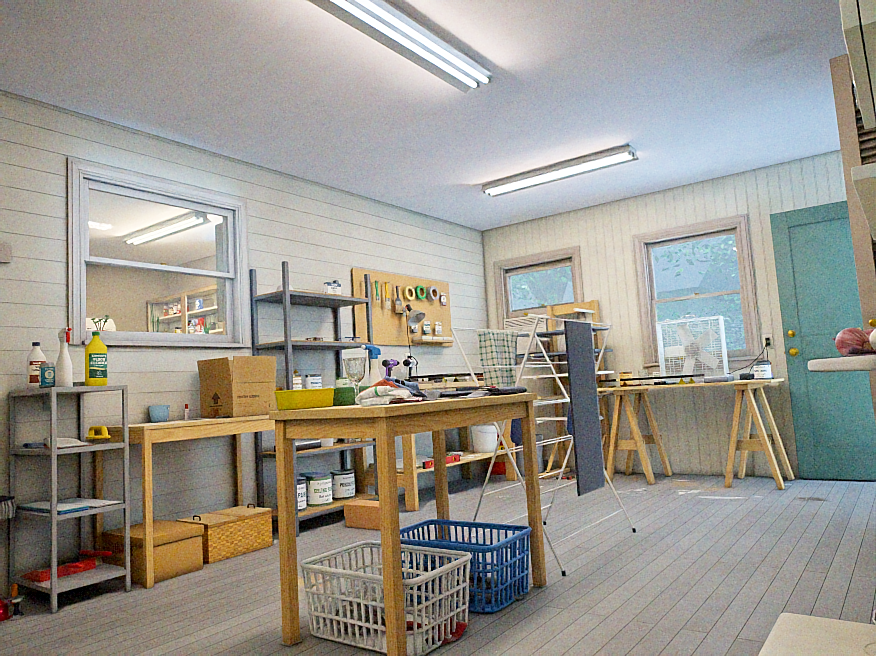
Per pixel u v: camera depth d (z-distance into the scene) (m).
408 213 5.774
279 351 4.430
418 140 4.191
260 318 4.334
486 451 5.545
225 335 4.175
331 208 4.992
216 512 3.738
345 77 3.295
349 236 5.118
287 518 2.270
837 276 4.764
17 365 3.130
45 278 3.274
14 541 3.021
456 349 6.146
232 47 2.950
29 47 2.850
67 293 3.354
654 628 2.179
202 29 2.793
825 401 4.773
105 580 3.207
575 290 6.097
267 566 3.285
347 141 4.136
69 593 3.018
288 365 4.029
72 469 3.282
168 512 3.665
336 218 5.021
